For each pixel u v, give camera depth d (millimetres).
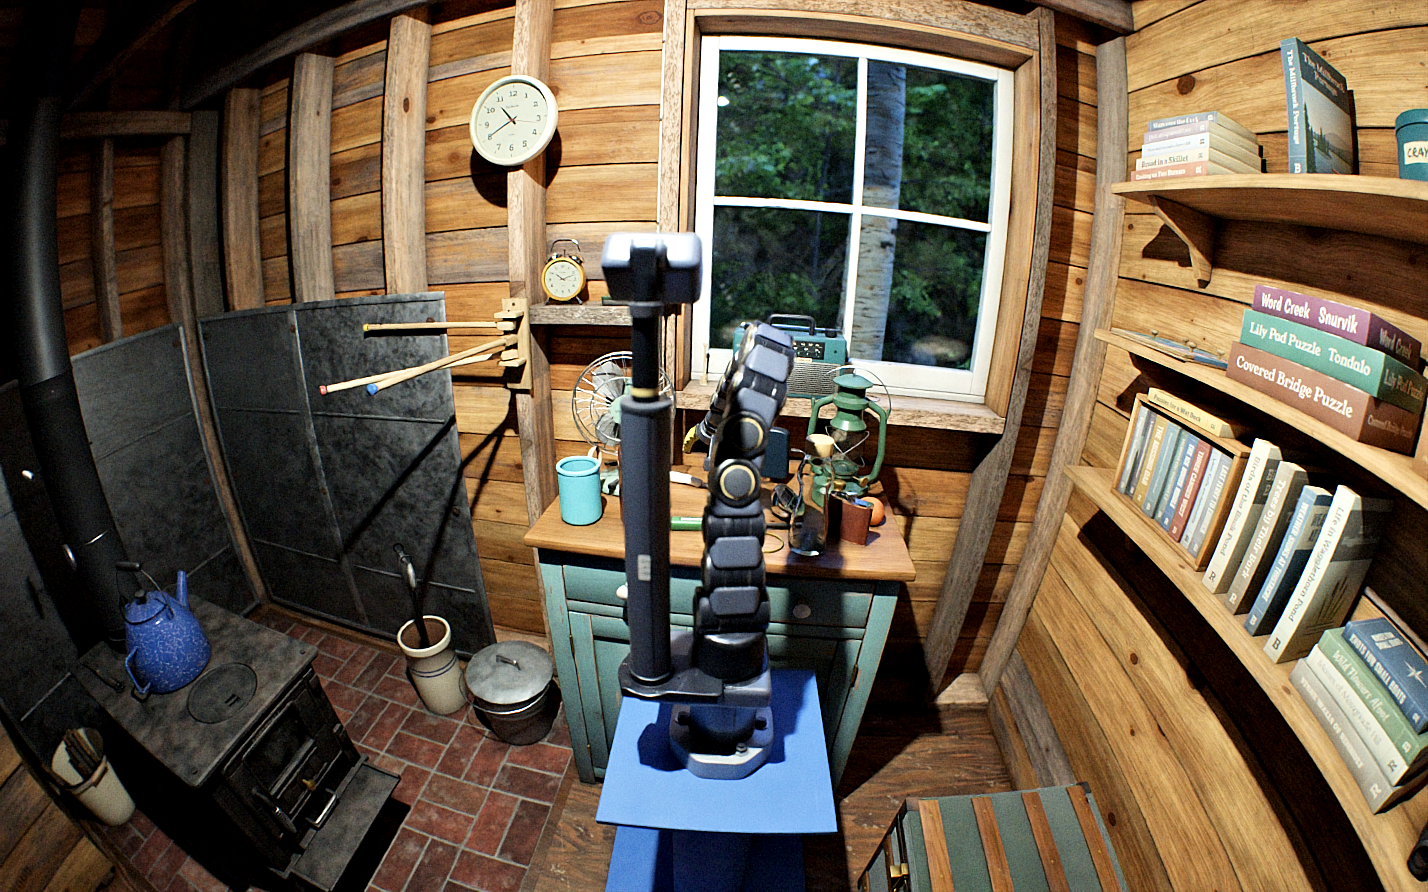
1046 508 1386
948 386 1322
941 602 1566
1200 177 515
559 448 1563
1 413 588
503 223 1329
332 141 1262
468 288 1409
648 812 642
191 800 698
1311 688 309
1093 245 1128
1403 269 243
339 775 980
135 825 711
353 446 1454
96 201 858
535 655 1484
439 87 1186
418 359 1316
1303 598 360
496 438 1578
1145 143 672
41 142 339
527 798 1265
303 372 1379
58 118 363
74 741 642
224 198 1211
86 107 682
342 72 1169
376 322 1290
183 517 1401
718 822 631
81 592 898
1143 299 936
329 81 1164
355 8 927
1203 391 747
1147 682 813
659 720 807
